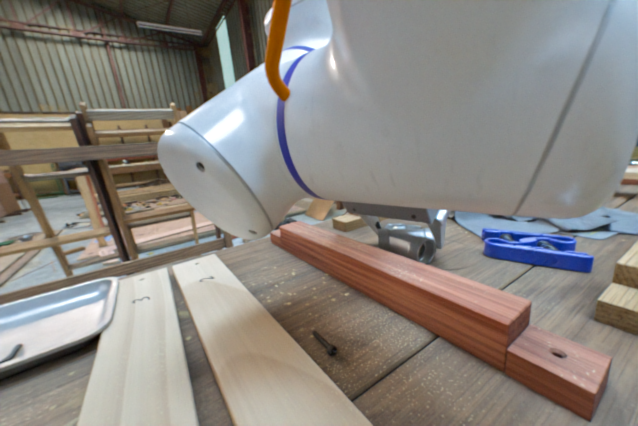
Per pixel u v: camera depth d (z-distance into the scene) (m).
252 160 0.162
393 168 0.122
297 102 0.144
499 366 0.213
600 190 0.088
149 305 0.324
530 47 0.080
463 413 0.184
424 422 0.180
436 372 0.216
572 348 0.202
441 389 0.202
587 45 0.074
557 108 0.079
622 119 0.075
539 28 0.079
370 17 0.093
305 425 0.170
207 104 0.180
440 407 0.189
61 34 8.239
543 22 0.078
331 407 0.180
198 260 0.447
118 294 0.358
